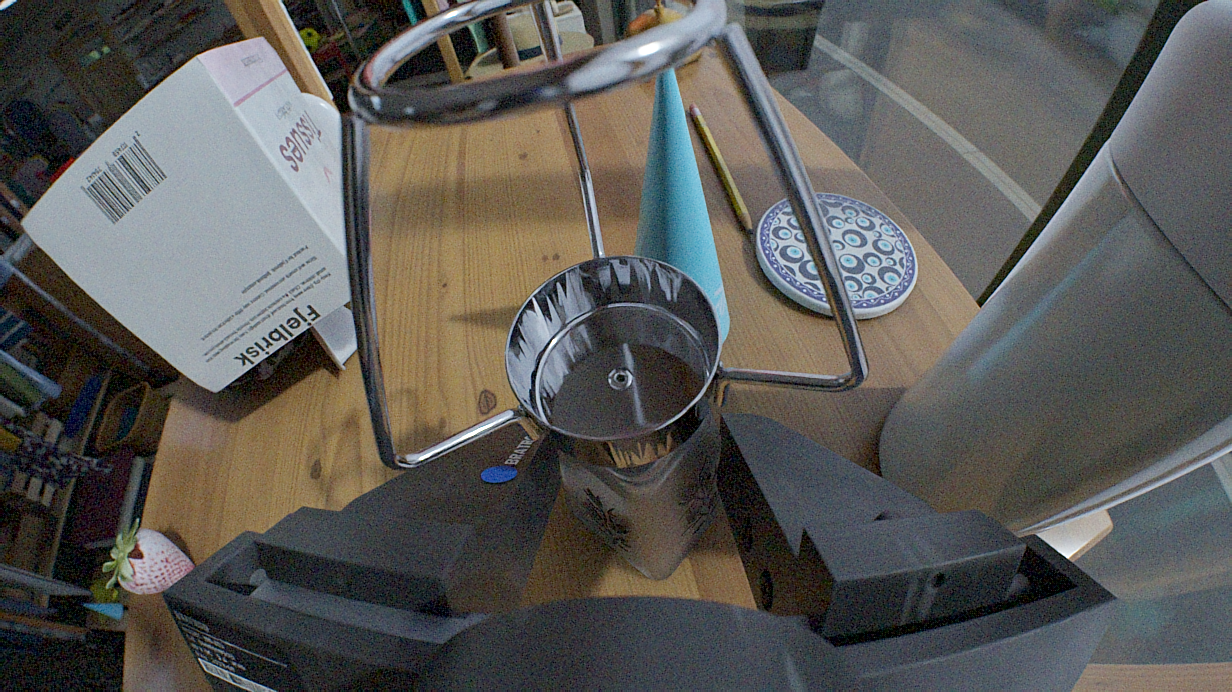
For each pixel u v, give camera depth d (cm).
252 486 20.0
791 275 22.5
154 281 12.7
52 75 237.8
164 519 19.1
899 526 5.8
